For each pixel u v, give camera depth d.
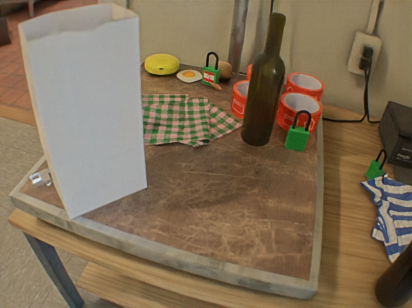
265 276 0.409
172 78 0.810
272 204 0.510
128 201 0.494
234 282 0.428
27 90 1.718
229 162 0.580
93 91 0.364
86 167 0.422
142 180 0.505
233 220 0.481
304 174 0.569
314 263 0.427
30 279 0.856
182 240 0.447
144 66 0.857
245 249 0.441
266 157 0.598
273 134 0.655
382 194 0.631
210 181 0.541
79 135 0.387
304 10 0.803
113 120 0.407
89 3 3.296
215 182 0.540
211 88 0.783
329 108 0.917
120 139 0.432
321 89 0.726
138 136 0.448
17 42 2.351
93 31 0.320
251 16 0.860
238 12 0.784
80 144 0.395
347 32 0.800
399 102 0.870
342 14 0.774
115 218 0.466
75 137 0.384
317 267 0.421
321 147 0.636
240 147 0.615
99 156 0.424
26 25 0.342
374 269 0.501
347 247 0.540
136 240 0.441
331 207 0.616
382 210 0.598
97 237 0.458
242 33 0.825
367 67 0.783
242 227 0.471
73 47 0.316
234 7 0.784
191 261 0.423
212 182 0.539
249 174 0.560
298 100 0.706
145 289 0.773
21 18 2.940
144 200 0.498
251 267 0.419
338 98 0.934
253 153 0.604
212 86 0.775
